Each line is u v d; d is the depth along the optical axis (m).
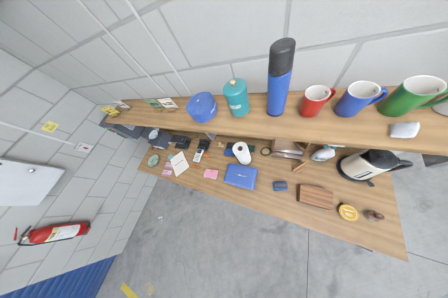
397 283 1.038
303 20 0.347
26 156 1.074
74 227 1.313
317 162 0.840
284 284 1.242
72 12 0.513
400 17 0.297
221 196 0.948
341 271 1.161
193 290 1.454
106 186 1.637
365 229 0.635
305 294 1.170
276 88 0.393
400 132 0.350
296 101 0.526
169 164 1.262
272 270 1.314
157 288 1.580
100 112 1.478
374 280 1.081
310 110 0.437
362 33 0.338
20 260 1.121
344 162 0.734
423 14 0.285
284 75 0.355
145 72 0.709
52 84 1.144
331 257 1.220
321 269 1.207
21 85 1.009
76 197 1.393
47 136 1.149
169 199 2.095
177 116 0.750
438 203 1.153
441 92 0.297
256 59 0.481
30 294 1.273
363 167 0.618
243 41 0.436
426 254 1.054
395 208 0.634
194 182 1.077
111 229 1.765
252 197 0.874
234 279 1.380
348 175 0.727
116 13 0.468
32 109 1.069
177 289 1.508
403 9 0.286
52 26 0.607
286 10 0.340
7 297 1.152
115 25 0.514
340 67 0.427
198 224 1.764
